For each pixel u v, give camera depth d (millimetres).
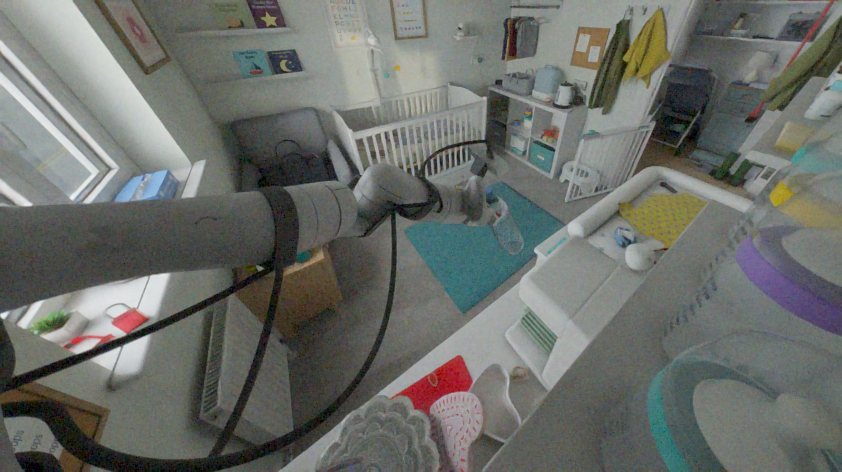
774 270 133
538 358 629
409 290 1672
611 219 988
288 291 1241
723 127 2989
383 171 336
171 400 645
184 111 1369
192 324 818
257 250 208
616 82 2096
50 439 400
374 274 1773
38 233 141
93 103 972
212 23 1585
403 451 465
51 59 878
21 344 421
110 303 659
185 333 775
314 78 2036
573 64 2456
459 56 2731
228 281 1136
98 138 965
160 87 1213
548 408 179
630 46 1930
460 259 1860
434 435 521
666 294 247
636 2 1903
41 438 391
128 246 165
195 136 1382
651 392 124
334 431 545
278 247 214
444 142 2317
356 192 341
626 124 2246
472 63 2830
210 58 1647
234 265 207
